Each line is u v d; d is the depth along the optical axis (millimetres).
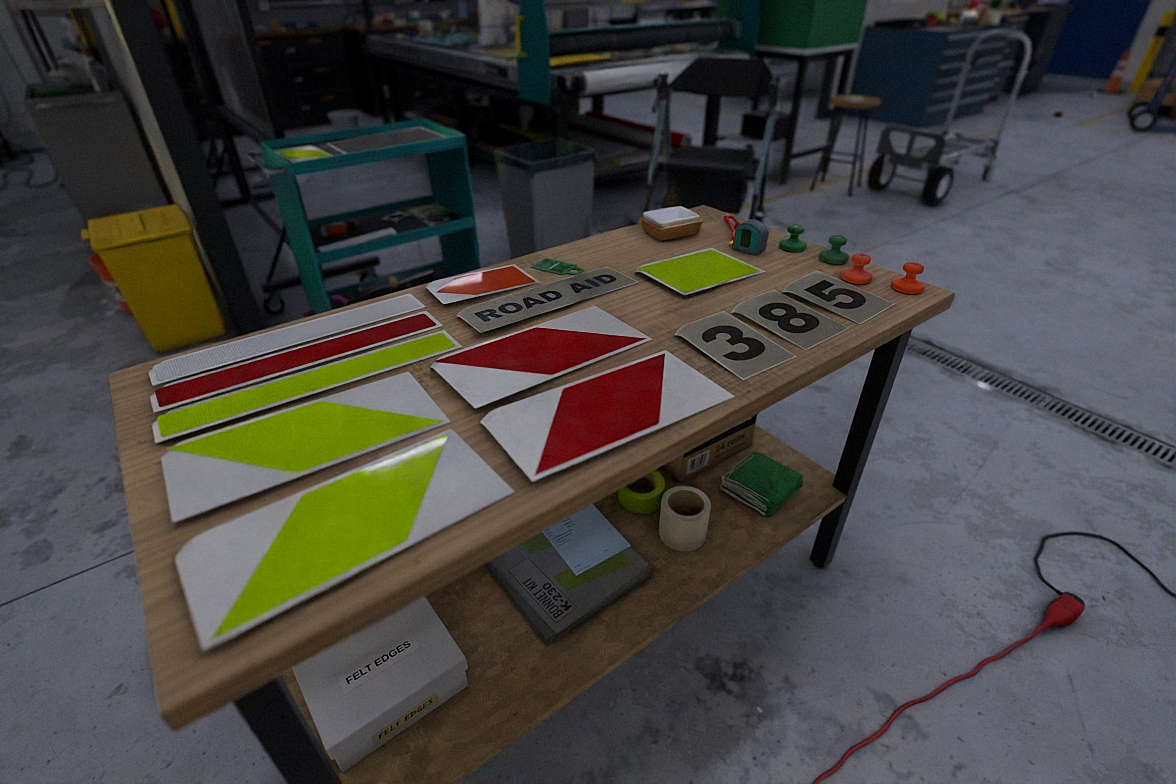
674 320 1126
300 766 748
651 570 1332
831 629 1540
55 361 2655
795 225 1379
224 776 1277
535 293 1210
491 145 4717
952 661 1466
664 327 1105
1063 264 3362
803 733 1333
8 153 5504
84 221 3509
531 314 1134
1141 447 2165
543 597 1260
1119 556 1717
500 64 3856
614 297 1207
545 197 3055
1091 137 5737
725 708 1380
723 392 932
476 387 934
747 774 1267
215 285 3234
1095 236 3694
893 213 4077
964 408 2293
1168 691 1399
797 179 4745
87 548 1789
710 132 4491
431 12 7147
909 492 1934
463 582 1312
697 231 1500
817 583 1655
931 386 2414
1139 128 5880
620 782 1258
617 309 1165
